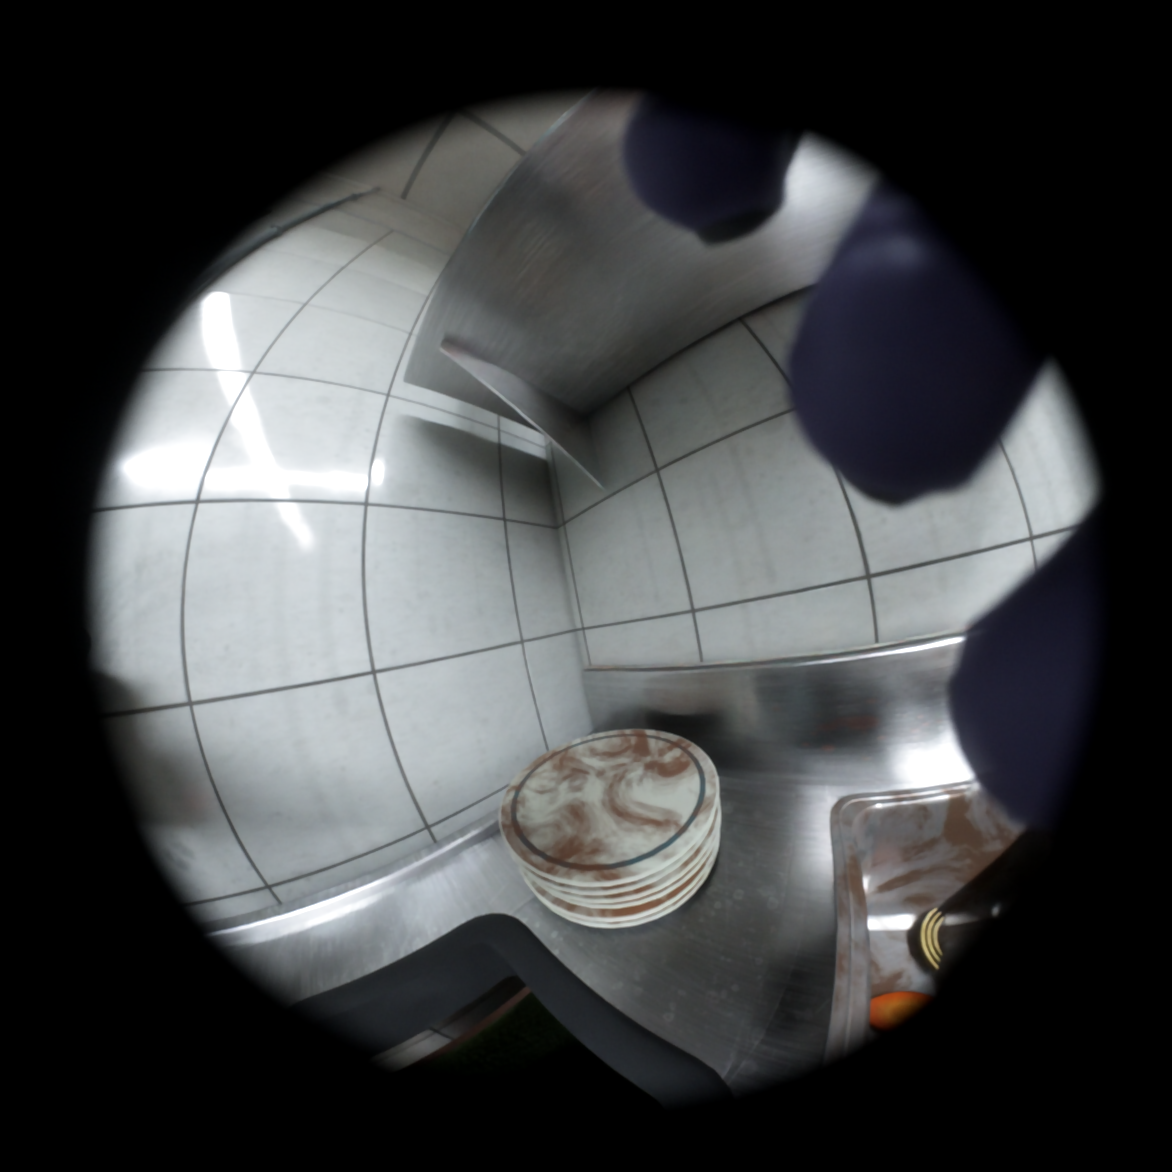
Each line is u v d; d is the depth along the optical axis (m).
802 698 0.182
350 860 0.101
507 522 0.352
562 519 0.424
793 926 0.054
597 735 0.287
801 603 0.199
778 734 0.197
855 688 0.148
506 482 0.360
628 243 0.092
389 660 0.201
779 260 0.082
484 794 0.239
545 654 0.365
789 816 0.145
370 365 0.179
